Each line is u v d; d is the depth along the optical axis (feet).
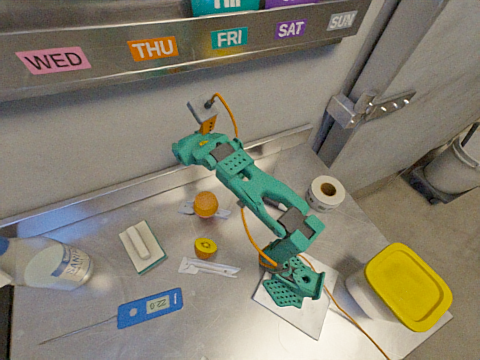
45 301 1.396
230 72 1.334
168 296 1.404
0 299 1.504
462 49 1.810
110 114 1.205
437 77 2.010
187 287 1.494
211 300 1.463
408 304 1.213
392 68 1.610
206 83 1.319
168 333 1.349
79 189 1.528
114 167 1.511
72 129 1.179
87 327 1.311
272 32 1.137
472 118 5.320
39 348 1.276
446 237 5.137
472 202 5.751
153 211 1.777
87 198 1.549
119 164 1.510
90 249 1.581
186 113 1.427
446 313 1.541
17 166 1.212
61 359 1.257
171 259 1.586
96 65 0.908
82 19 0.857
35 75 0.852
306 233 0.870
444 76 2.059
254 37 1.114
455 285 4.556
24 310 1.366
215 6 0.948
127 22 0.920
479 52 1.993
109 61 0.916
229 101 1.510
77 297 1.418
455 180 4.821
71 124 1.156
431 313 1.180
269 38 1.156
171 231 1.699
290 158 2.205
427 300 1.233
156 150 1.562
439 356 3.877
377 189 5.537
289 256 0.934
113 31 0.847
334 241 1.759
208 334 1.361
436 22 1.390
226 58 1.135
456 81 2.283
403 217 5.338
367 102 1.770
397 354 1.389
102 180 1.556
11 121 1.033
